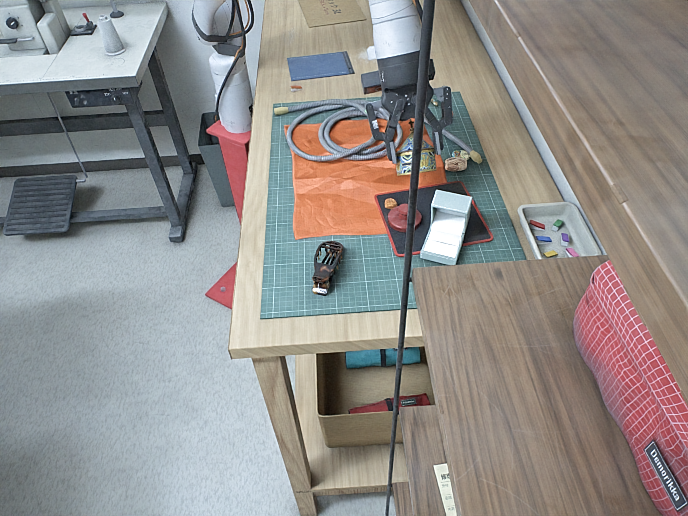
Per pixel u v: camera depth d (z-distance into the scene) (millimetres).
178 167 2492
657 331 131
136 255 2111
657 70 189
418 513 688
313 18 1534
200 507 1447
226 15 1222
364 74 887
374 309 812
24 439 1602
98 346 1821
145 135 1826
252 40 2074
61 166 2466
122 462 1542
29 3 1639
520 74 212
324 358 1508
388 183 1014
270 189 1017
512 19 222
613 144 161
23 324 1899
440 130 848
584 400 445
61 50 1710
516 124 1135
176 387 1701
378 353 1454
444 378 464
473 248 890
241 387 1691
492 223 929
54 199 2133
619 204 145
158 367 1755
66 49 1714
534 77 198
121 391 1699
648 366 377
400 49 773
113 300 1958
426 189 993
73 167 2474
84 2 1936
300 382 1463
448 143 1094
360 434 1271
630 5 226
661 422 369
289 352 793
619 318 406
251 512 1433
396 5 753
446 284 536
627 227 142
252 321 810
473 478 405
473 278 540
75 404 1675
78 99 1637
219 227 2201
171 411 1645
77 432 1611
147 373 1741
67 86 1589
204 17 1166
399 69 785
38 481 1514
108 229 2221
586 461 411
